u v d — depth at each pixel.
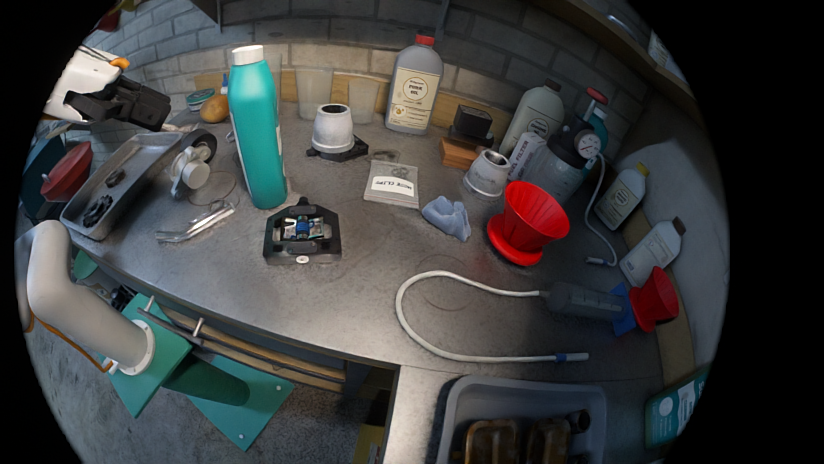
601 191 0.580
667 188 0.333
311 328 0.276
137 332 0.354
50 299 0.143
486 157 0.415
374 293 0.313
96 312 0.245
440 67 0.438
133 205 0.350
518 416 0.228
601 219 0.493
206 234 0.334
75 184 0.416
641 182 0.364
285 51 0.544
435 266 0.347
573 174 0.505
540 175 0.558
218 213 0.340
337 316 0.289
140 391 0.324
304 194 0.403
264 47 0.534
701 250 0.219
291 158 0.461
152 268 0.287
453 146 0.503
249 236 0.341
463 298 0.322
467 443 0.186
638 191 0.376
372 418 0.938
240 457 0.751
